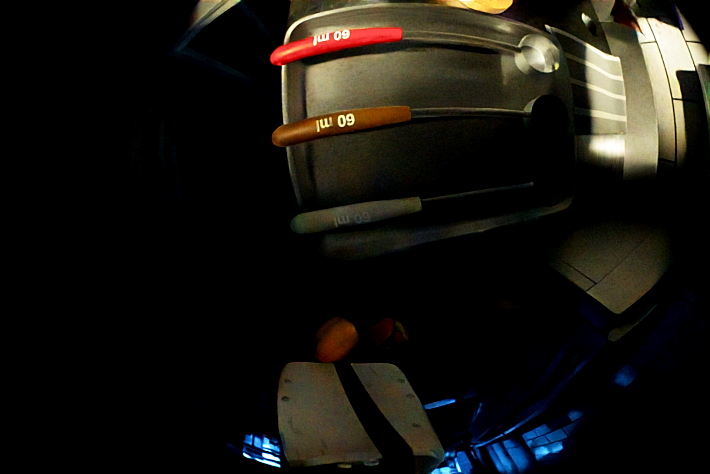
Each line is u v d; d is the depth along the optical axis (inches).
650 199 9.82
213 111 25.22
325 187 7.40
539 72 6.81
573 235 10.85
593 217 12.75
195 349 16.21
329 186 7.43
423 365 11.40
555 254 9.37
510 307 8.92
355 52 6.07
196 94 20.40
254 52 24.53
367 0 5.32
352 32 4.60
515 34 7.02
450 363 12.20
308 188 7.01
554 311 8.14
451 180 8.61
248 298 40.87
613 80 9.17
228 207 33.62
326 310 9.14
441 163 8.29
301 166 6.55
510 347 12.87
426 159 8.09
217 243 34.31
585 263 7.93
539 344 9.18
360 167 7.54
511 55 7.48
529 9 6.80
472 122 8.08
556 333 7.80
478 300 10.34
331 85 6.29
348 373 3.90
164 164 14.72
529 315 10.46
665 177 8.33
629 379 7.83
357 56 6.15
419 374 5.20
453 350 9.02
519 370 11.27
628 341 4.86
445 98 7.52
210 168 29.19
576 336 6.38
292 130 5.11
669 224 8.21
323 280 9.20
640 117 9.01
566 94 8.20
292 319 8.80
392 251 7.98
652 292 4.58
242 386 14.46
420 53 6.69
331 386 3.16
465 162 8.53
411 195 8.37
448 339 12.02
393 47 6.36
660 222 8.73
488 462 45.86
